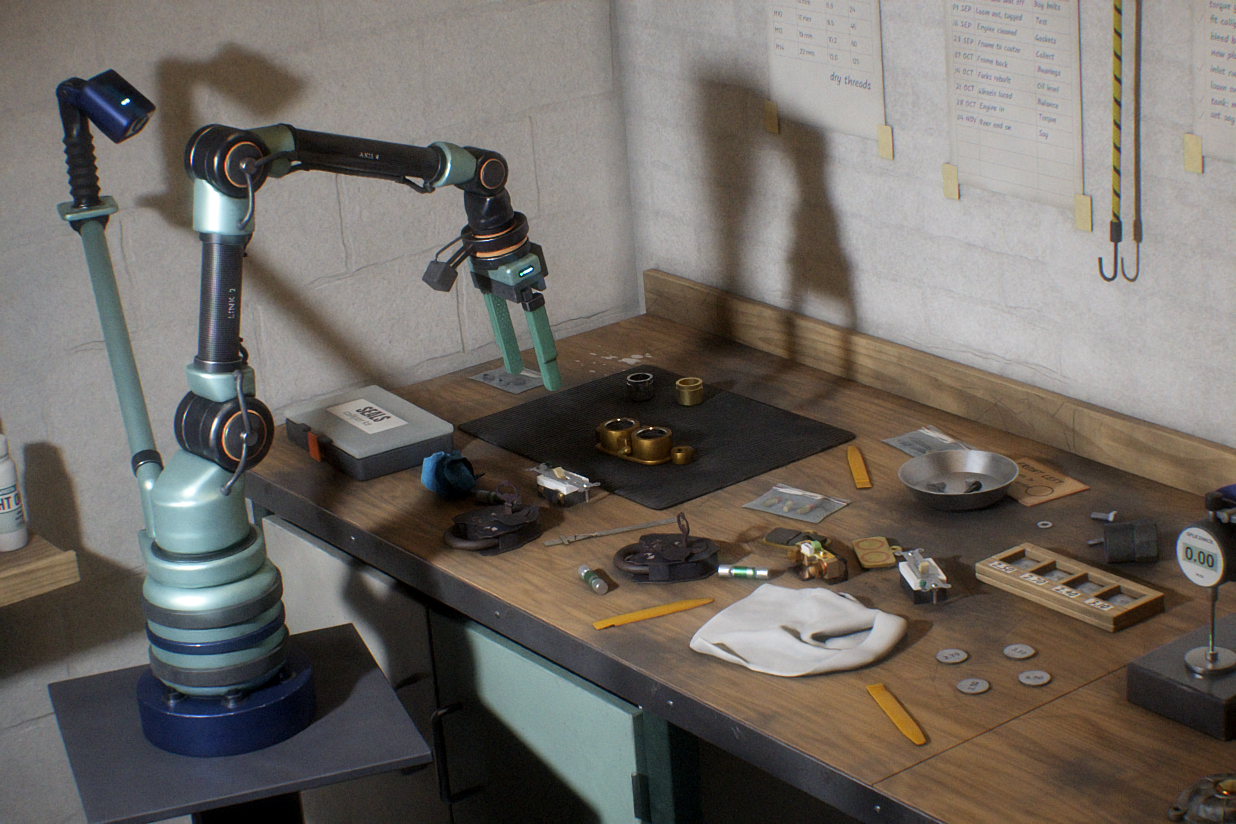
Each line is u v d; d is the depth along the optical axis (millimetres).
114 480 3066
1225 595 2457
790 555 2600
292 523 3097
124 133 2681
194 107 3014
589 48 3347
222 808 2468
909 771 2175
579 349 3330
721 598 2549
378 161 2456
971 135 2865
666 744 2486
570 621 2525
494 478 2912
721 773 2598
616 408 3092
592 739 2579
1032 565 2538
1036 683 2306
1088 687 2296
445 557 2703
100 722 2502
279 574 2455
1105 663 2339
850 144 3045
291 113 3097
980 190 2881
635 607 2544
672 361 3255
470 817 2846
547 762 2668
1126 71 2646
